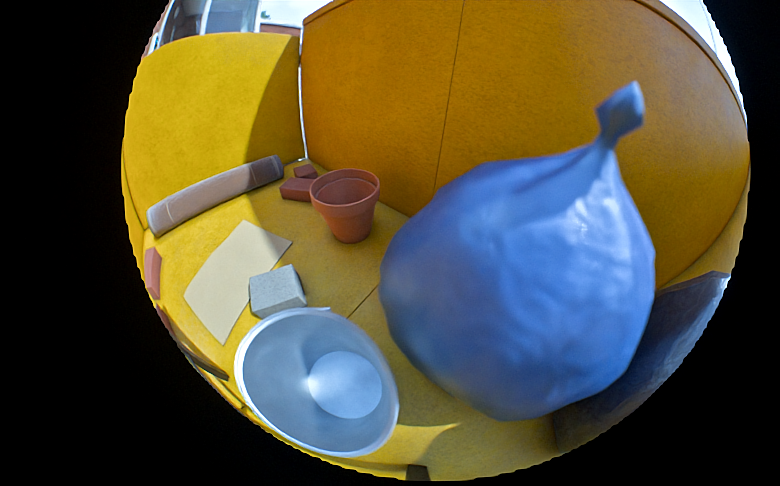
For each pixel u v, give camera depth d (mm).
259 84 573
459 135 458
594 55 240
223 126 462
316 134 831
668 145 192
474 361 74
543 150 368
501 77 358
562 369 52
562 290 72
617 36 193
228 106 459
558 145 347
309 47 650
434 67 423
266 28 2634
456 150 477
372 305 335
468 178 201
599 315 56
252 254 329
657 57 150
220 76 369
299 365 134
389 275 165
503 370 64
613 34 196
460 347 79
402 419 107
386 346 251
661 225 231
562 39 262
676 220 196
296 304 256
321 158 881
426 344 97
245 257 308
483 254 110
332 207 378
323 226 533
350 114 638
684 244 171
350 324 166
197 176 365
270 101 663
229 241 319
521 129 378
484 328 77
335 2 476
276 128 746
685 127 148
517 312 73
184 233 210
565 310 65
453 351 81
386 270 186
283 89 707
